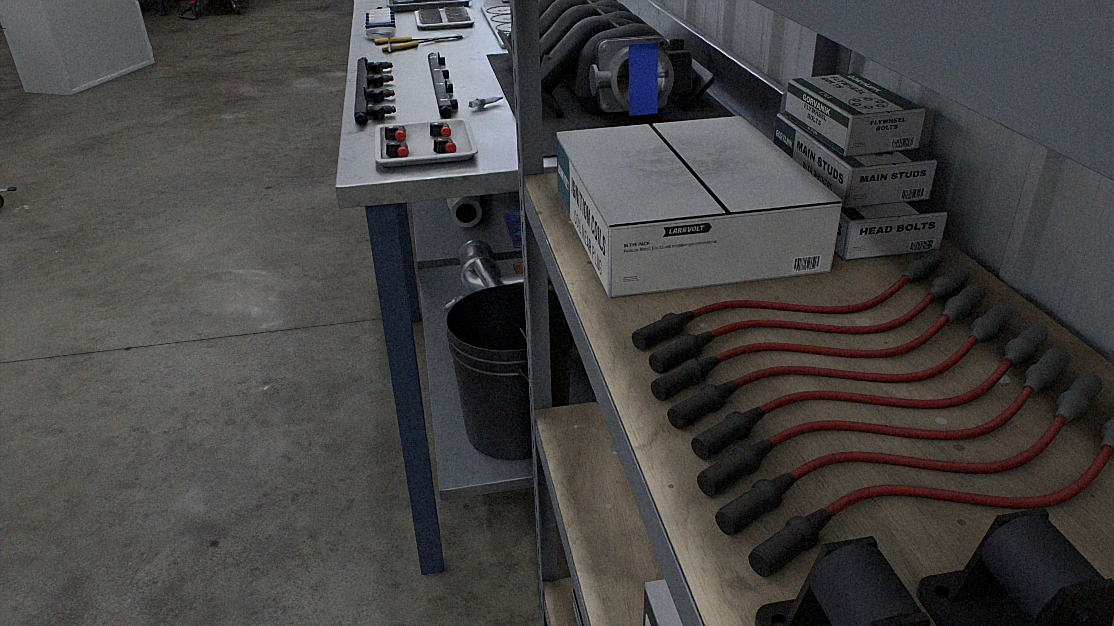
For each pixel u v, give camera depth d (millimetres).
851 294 911
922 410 736
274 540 1923
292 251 3192
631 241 887
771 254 927
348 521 1968
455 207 2807
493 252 2699
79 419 2332
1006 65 213
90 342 2675
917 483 658
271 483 2087
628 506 1246
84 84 5197
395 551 1884
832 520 627
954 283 891
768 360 808
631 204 916
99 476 2127
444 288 2505
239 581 1823
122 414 2346
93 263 3151
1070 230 856
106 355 2607
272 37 6270
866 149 984
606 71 1435
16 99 5049
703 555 601
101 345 2658
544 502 1570
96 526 1977
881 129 975
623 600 1099
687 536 617
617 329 863
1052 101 199
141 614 1754
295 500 2033
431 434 2234
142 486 2091
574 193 1044
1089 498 639
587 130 1128
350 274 3020
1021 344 783
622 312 892
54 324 2776
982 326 817
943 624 537
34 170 4010
